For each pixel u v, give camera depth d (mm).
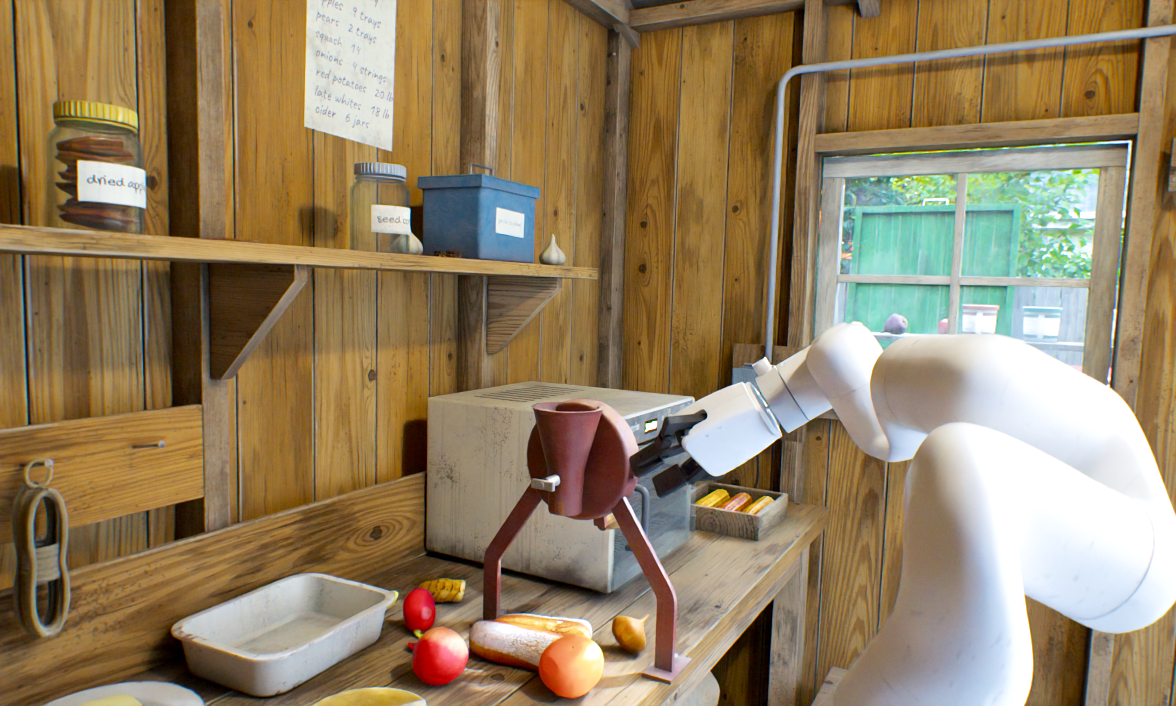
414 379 1475
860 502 1849
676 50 1994
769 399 909
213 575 1046
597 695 949
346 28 1273
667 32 2002
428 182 1293
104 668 928
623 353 2126
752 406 910
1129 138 1540
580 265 1982
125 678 951
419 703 871
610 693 955
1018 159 1651
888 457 775
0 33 857
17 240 673
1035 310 2364
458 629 1121
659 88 2023
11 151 874
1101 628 494
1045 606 1676
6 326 882
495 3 1506
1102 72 1563
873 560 1843
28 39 881
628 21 1980
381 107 1351
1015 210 4913
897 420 676
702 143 1977
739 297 1958
